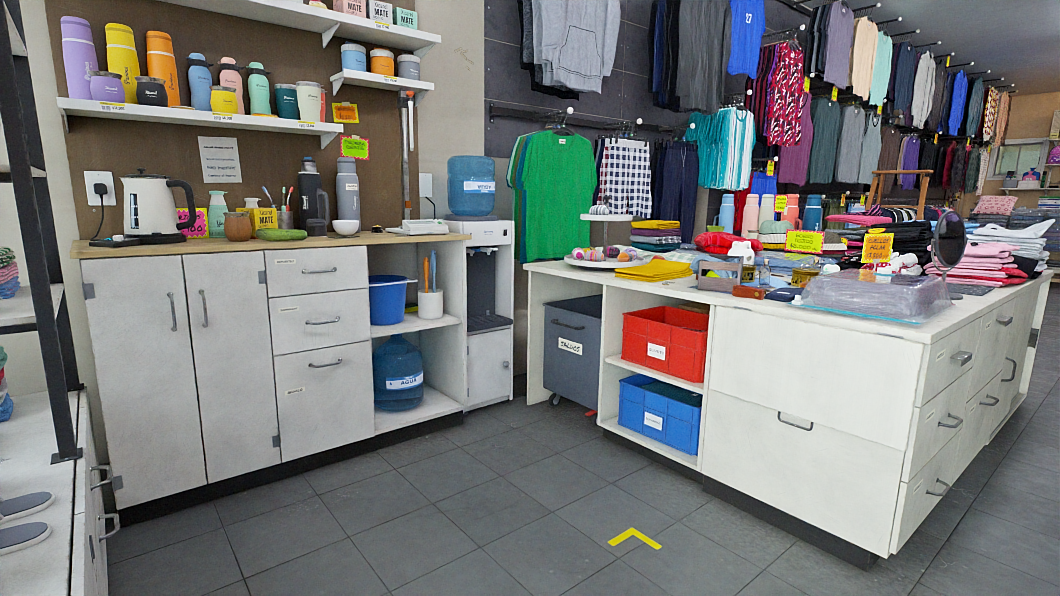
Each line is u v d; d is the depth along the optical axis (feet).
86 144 5.832
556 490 6.399
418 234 7.255
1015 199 23.321
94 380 6.239
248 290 5.801
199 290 5.500
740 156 12.171
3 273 4.291
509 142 9.461
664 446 6.949
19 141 3.500
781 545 5.446
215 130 6.577
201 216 6.343
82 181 5.860
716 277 6.219
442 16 8.283
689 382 6.547
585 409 8.841
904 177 19.666
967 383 5.716
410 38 7.345
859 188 20.009
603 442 7.666
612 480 6.643
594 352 7.834
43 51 5.531
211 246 5.511
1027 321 8.470
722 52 10.911
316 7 6.395
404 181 7.715
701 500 6.234
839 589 4.843
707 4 10.349
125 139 6.038
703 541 5.491
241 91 6.441
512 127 9.451
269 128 6.652
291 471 6.617
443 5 8.265
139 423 5.356
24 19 5.407
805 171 14.765
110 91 5.353
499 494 6.295
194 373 6.038
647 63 11.432
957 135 22.820
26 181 3.551
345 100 7.514
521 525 5.710
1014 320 7.167
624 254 7.786
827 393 5.033
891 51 16.566
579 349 8.075
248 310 5.833
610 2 9.017
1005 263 7.358
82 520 3.217
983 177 25.080
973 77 23.803
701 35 10.404
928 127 19.891
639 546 5.398
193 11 6.248
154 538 5.407
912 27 17.069
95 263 4.935
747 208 11.272
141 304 5.209
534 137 8.737
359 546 5.332
